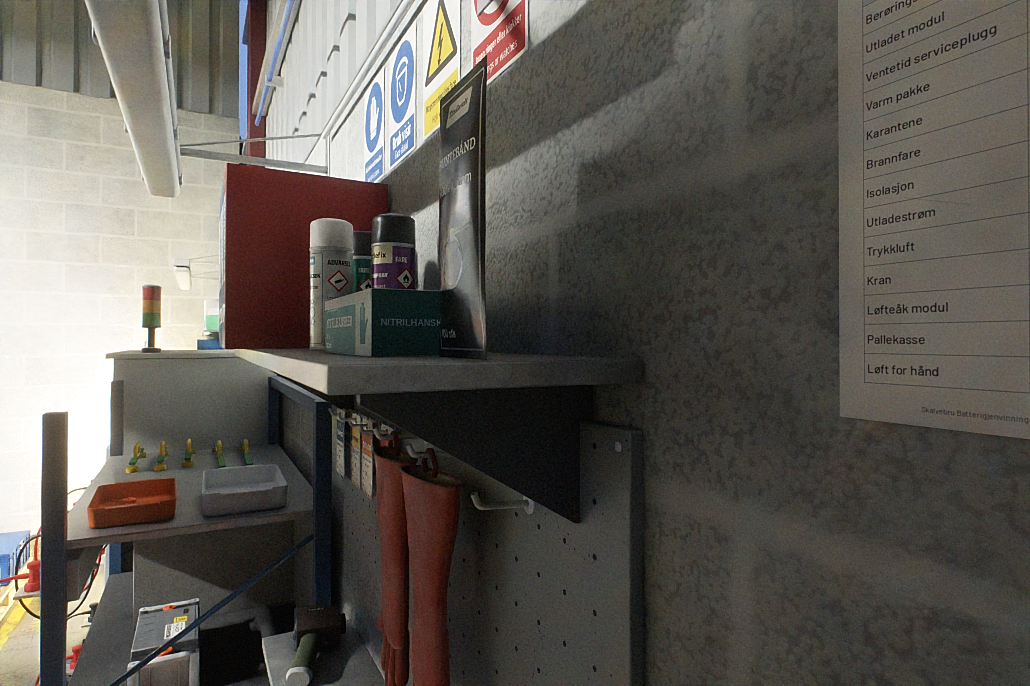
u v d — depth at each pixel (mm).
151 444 2370
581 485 561
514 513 679
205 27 5503
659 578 489
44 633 1250
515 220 715
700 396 451
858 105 342
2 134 4728
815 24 368
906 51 319
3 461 4714
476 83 497
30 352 4798
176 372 2412
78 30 5090
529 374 455
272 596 1990
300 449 2181
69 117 4930
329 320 741
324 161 1798
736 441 420
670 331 480
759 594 403
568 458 558
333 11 2271
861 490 341
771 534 394
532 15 681
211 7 5555
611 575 520
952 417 299
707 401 445
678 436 471
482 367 437
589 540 549
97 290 5008
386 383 403
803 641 373
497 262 757
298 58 3148
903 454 321
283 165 1670
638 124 516
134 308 5129
